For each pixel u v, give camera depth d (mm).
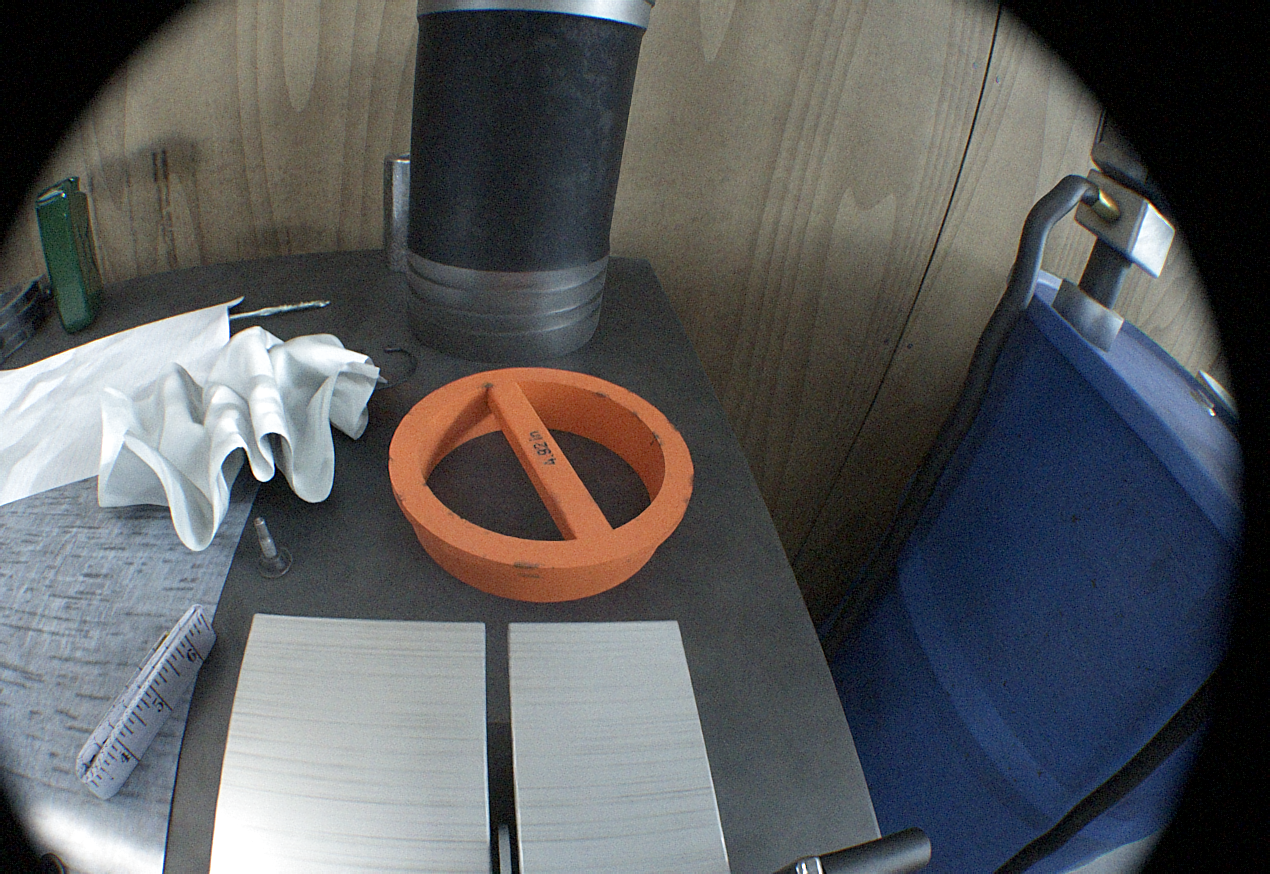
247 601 215
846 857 103
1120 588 259
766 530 287
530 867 109
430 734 128
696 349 646
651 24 381
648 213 525
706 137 469
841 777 195
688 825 120
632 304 454
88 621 185
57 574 196
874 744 517
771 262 572
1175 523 214
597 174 298
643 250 554
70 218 285
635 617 240
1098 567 276
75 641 177
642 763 130
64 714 152
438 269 323
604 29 228
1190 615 207
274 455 260
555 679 144
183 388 256
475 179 278
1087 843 312
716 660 229
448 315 341
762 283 590
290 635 139
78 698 160
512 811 165
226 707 180
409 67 387
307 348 265
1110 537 265
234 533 237
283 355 266
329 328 378
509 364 364
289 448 220
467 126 257
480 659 145
